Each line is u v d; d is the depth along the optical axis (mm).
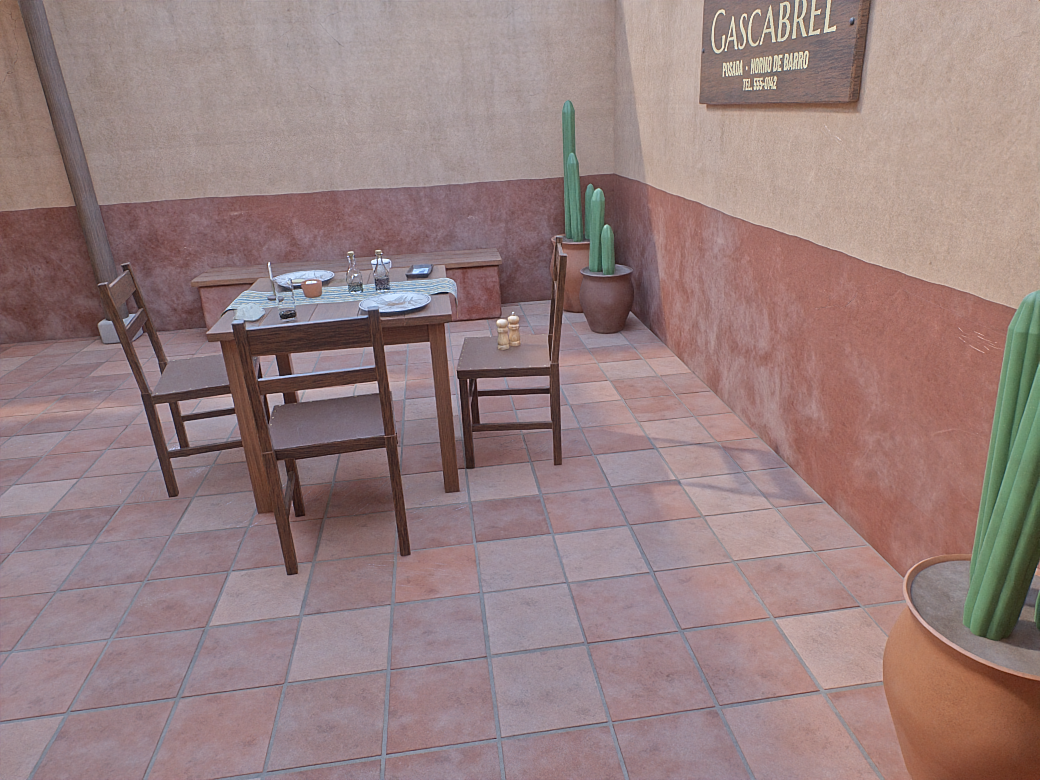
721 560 2330
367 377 2156
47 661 2035
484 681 1889
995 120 1687
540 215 5225
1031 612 1396
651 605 2140
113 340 4905
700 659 1927
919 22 1910
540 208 5206
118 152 4694
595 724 1745
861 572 2240
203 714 1828
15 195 4707
